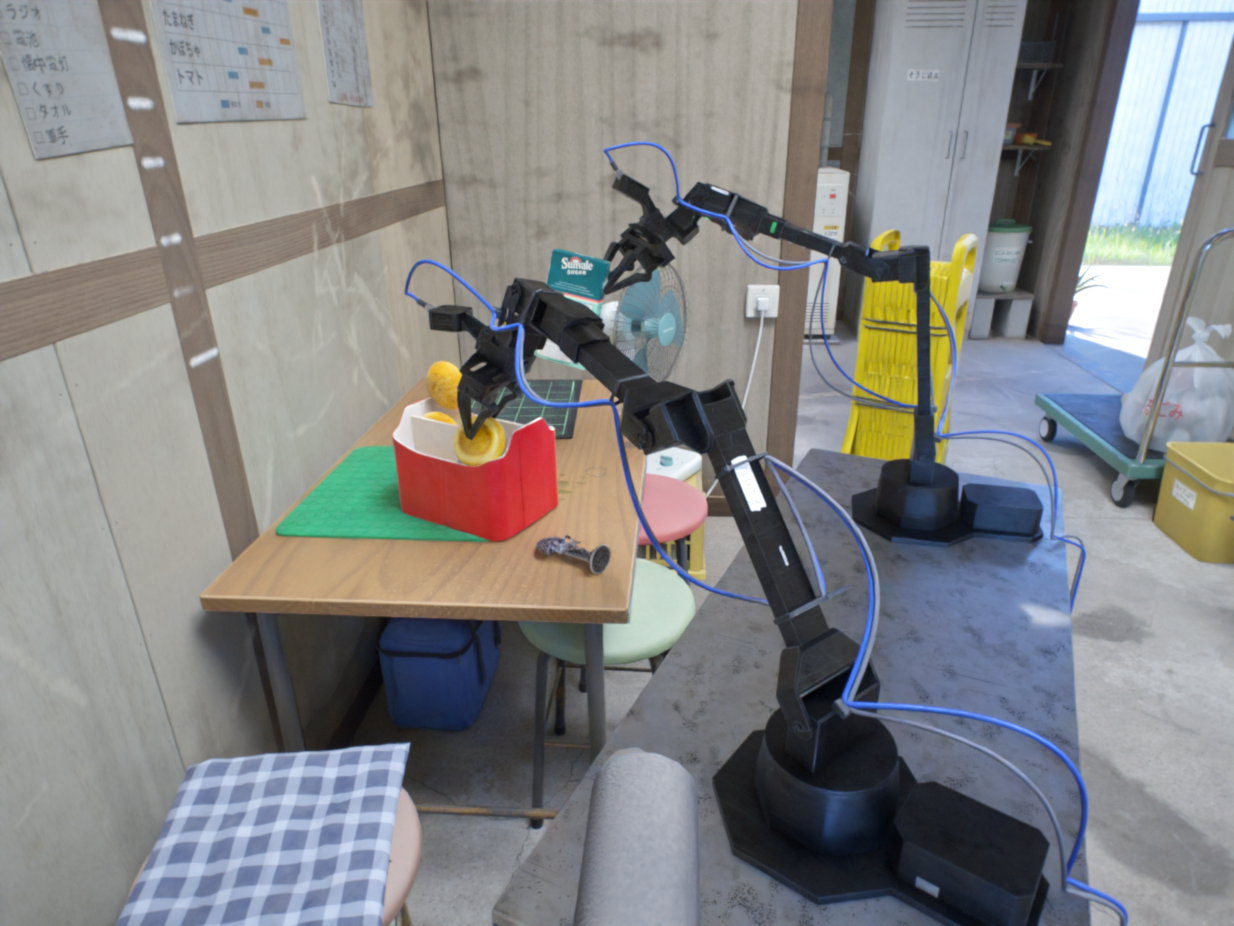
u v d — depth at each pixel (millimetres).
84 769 833
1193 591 1995
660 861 198
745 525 730
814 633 722
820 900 674
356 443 1443
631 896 188
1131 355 3995
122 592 884
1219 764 1460
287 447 1251
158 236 930
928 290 1176
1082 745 1505
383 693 1650
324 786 875
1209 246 2061
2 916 734
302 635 1315
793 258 2057
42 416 768
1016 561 1201
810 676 699
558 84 1929
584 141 1977
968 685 938
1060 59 4090
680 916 187
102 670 856
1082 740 1517
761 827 740
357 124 1494
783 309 2112
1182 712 1588
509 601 965
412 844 841
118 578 877
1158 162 8171
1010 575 1165
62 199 787
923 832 680
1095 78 3729
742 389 2213
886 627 1046
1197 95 7906
